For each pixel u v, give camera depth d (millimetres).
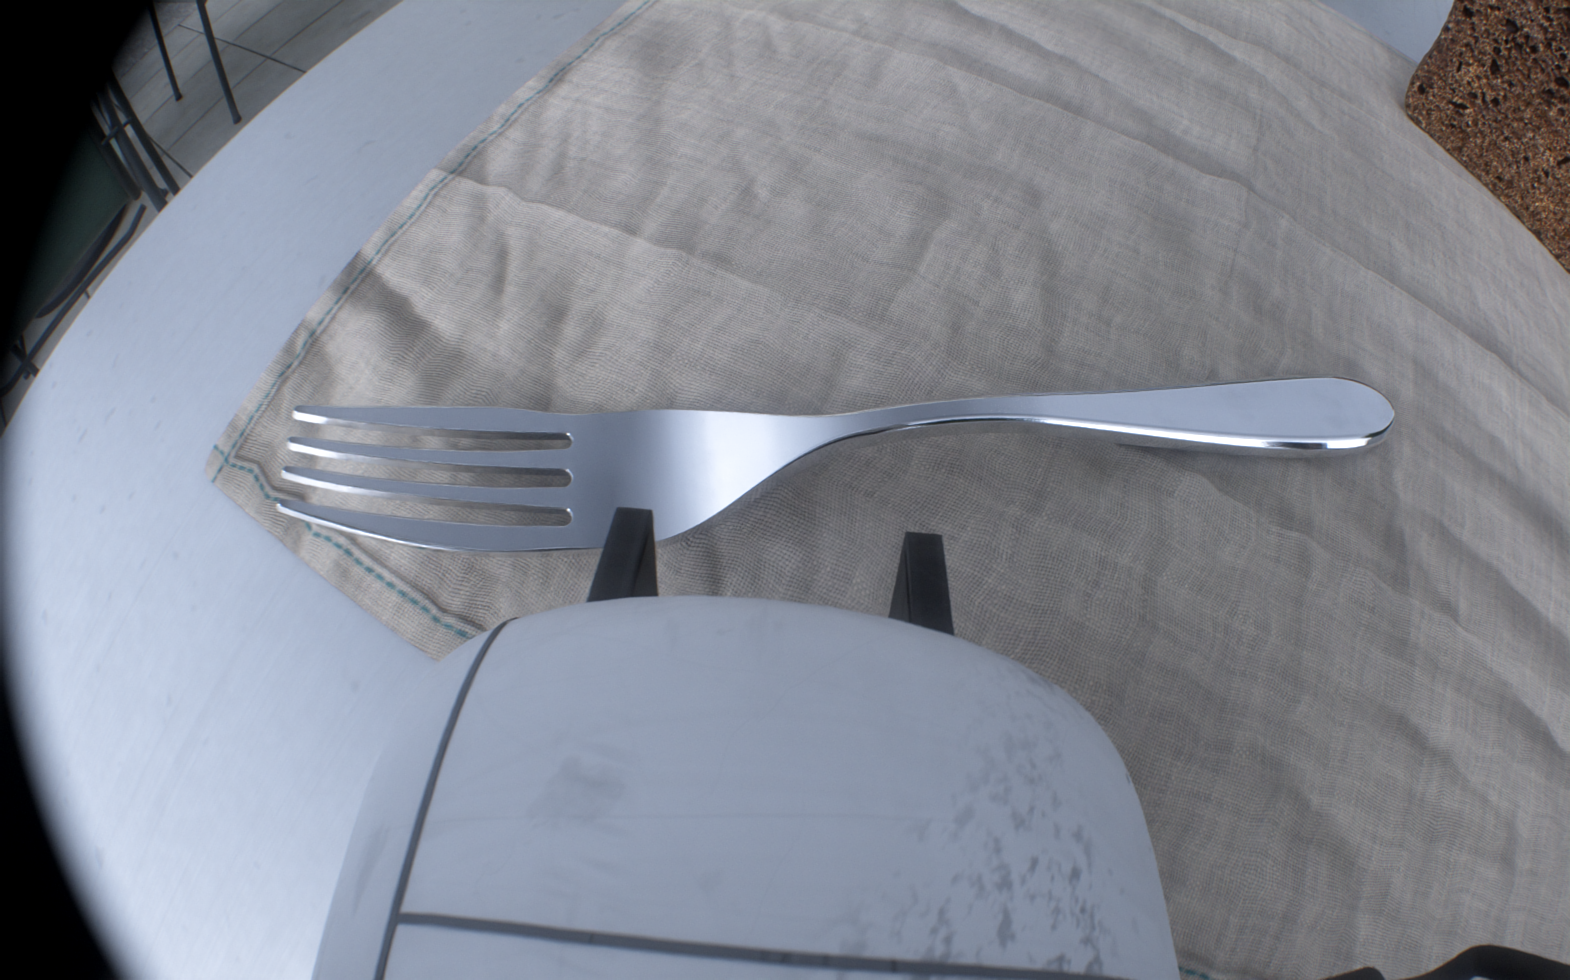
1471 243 186
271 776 102
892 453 135
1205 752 120
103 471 117
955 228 157
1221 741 121
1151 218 165
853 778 51
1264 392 140
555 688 55
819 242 152
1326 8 239
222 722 103
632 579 84
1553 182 178
